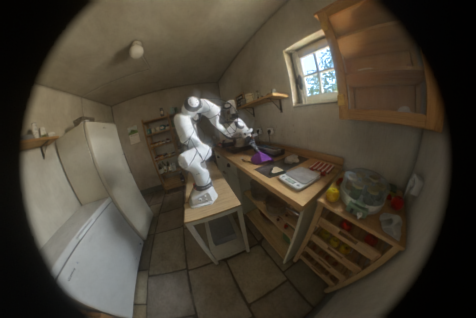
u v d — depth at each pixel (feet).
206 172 2.241
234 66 4.903
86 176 1.809
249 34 2.750
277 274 2.082
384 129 0.912
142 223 3.641
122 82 3.203
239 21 2.026
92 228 1.187
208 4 1.194
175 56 3.299
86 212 1.387
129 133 5.900
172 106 6.899
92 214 1.379
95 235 1.182
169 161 7.852
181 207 5.789
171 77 5.055
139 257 2.414
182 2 0.924
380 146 1.057
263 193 3.275
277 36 2.081
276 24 1.817
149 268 2.221
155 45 2.174
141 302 0.994
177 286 1.837
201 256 2.973
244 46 3.540
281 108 3.316
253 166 2.913
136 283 1.520
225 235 3.051
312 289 1.339
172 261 2.679
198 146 2.124
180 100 7.021
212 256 2.406
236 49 3.781
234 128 2.703
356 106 1.296
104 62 1.448
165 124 6.358
